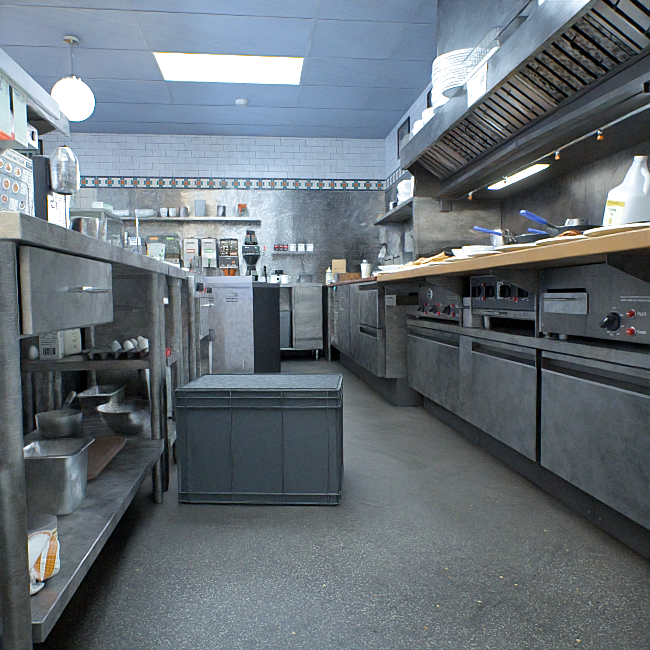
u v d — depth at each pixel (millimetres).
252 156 6888
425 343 3255
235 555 1635
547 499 2051
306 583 1472
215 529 1820
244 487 2031
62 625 1295
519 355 2147
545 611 1330
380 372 3739
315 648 1200
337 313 5687
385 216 5748
